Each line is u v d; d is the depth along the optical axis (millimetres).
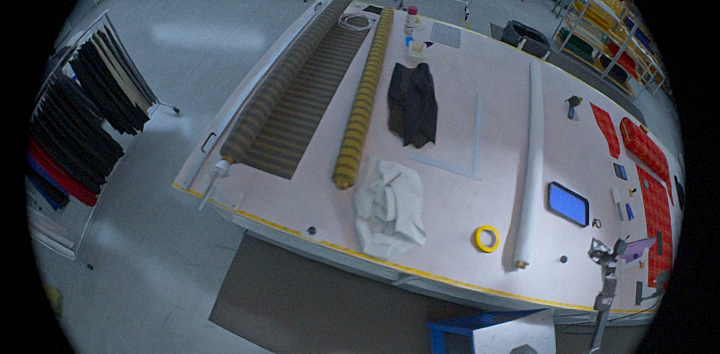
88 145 1420
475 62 1521
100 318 1353
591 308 825
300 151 1138
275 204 1020
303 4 3424
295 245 1536
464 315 1628
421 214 1028
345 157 1017
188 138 2220
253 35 3006
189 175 1036
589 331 1484
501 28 3480
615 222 1032
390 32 1613
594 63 3267
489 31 3380
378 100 1301
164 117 2338
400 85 1286
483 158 1169
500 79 1463
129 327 1390
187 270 1678
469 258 949
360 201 986
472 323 1472
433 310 1647
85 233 1684
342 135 1188
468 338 1342
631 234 996
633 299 808
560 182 1132
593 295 854
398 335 1565
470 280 909
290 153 1131
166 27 3260
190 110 2383
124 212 1834
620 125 1389
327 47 1495
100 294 1457
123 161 2074
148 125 2287
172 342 1410
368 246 922
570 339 1477
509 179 1123
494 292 886
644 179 1195
